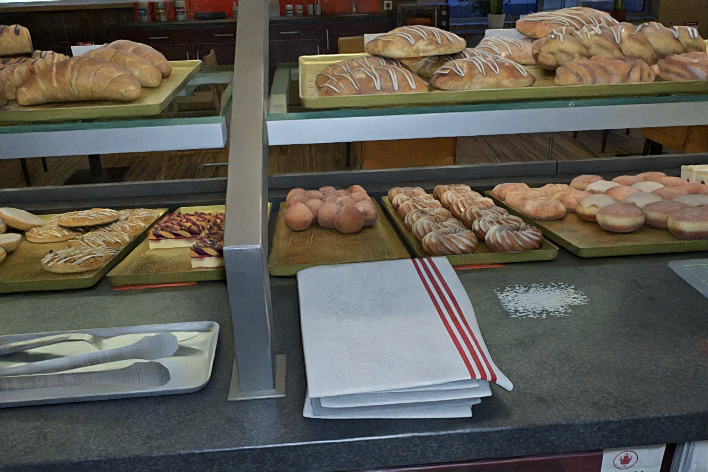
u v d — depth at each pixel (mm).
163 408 716
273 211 1605
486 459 689
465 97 770
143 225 1387
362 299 838
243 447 655
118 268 1076
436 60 916
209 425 687
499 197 1567
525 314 882
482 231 1174
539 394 719
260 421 691
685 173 1633
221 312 912
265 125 831
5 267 1160
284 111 901
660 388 722
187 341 838
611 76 794
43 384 747
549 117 786
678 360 771
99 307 936
